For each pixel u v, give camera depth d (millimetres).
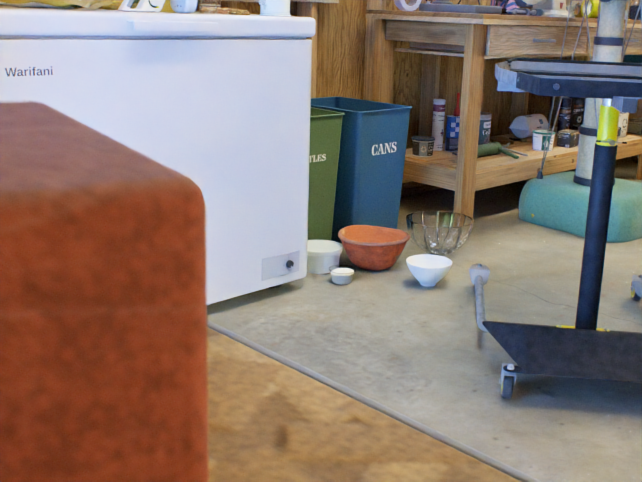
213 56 2122
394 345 2149
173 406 107
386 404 1825
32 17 1756
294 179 2418
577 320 2006
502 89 2068
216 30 2068
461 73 4166
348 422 157
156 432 106
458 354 2108
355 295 2512
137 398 104
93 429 101
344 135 2933
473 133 3243
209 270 2251
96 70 1892
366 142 2924
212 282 2267
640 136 4493
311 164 2753
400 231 2841
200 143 2146
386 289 2577
